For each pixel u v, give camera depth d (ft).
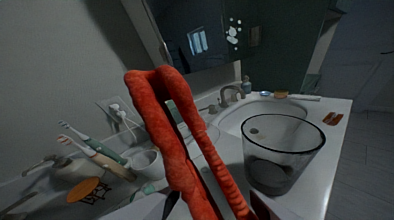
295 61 1.861
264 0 1.673
